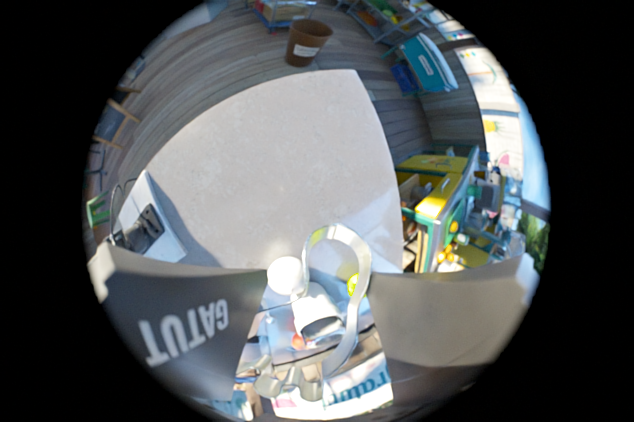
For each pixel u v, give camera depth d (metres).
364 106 0.250
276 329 0.350
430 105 1.144
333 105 0.231
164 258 0.170
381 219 0.349
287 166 0.239
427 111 1.260
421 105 1.277
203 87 0.550
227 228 0.230
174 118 0.534
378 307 0.056
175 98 0.458
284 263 0.239
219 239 0.228
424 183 0.937
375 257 0.385
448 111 0.934
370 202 0.321
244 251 0.252
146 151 0.474
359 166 0.286
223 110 0.169
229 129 0.185
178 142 0.150
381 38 0.685
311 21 0.311
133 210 0.113
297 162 0.243
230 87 0.651
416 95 1.147
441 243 0.495
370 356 0.483
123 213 0.092
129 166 0.378
